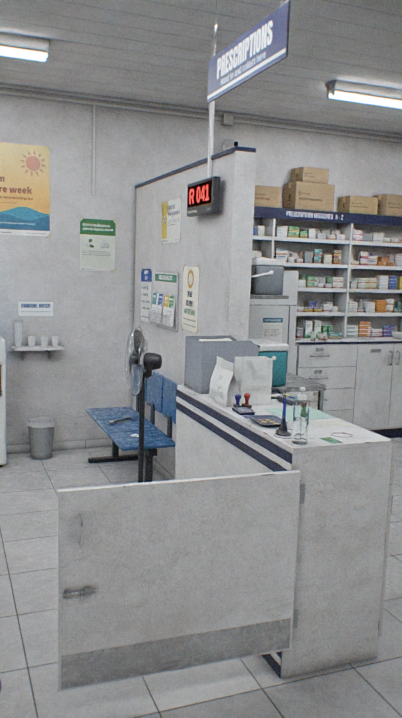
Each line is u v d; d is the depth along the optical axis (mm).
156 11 3438
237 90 4912
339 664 2609
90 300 5414
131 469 5028
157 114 5398
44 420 5329
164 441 4309
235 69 2857
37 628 2805
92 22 3624
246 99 5165
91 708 2311
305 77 4525
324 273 6176
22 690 2396
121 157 5341
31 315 5253
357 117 5645
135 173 5401
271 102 5232
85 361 5471
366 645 2646
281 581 2410
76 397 5486
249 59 2724
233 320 3662
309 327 5980
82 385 5490
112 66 4418
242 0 3261
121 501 2158
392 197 6072
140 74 4582
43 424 5131
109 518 2153
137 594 2225
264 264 3726
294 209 5699
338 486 2484
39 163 5114
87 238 5330
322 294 6200
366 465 2519
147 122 5377
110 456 5234
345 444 2469
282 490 2356
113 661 2230
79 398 5497
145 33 3769
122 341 5563
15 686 2417
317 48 3928
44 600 3039
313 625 2534
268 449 2560
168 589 2261
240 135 5687
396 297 6515
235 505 2302
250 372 3106
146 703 2347
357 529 2546
